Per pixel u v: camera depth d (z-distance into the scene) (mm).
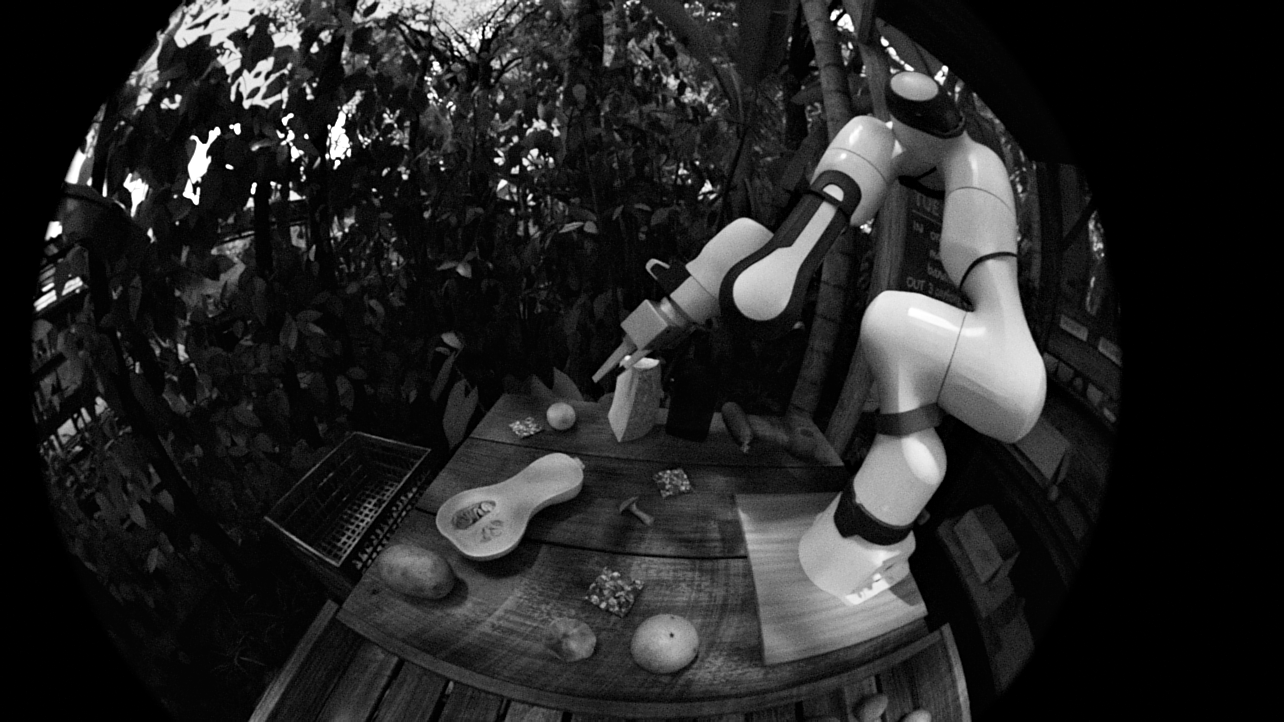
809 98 1184
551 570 356
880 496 218
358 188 1291
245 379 744
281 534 508
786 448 576
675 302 435
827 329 986
